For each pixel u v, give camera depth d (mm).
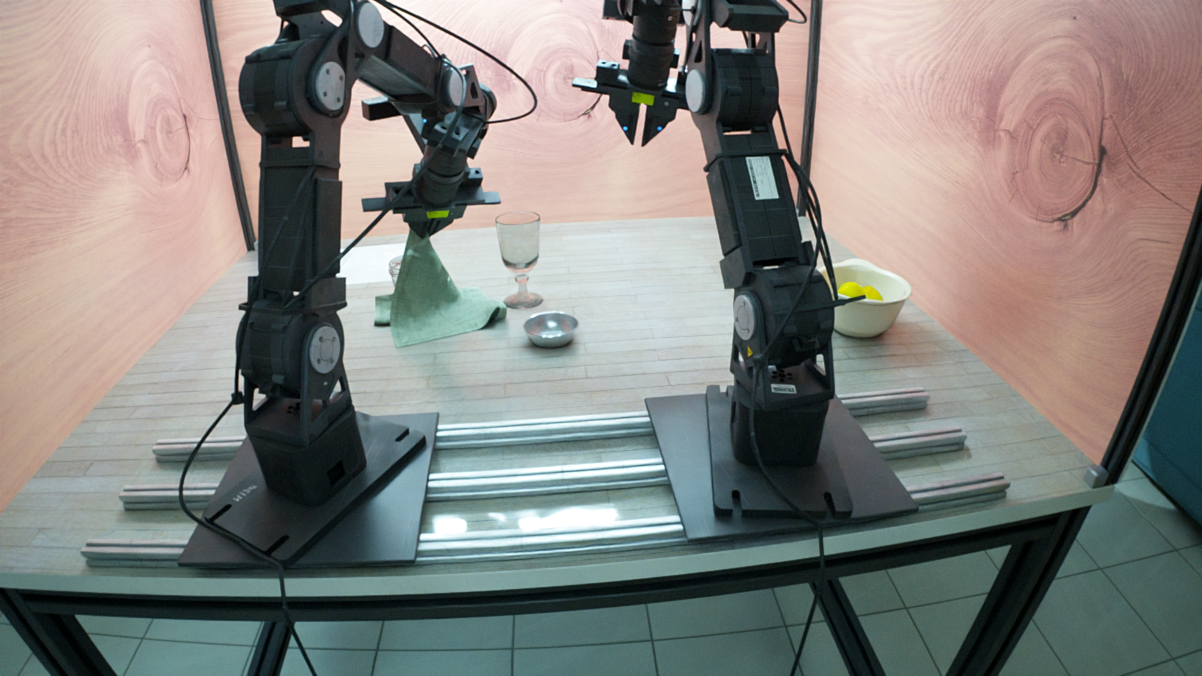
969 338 866
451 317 987
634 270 1155
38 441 673
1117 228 574
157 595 556
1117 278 581
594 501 629
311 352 532
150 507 611
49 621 588
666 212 1424
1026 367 744
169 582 534
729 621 1513
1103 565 1527
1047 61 640
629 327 957
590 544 565
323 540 547
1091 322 625
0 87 602
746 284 584
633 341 919
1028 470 627
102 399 813
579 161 1353
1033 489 600
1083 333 639
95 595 552
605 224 1397
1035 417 713
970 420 716
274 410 577
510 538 563
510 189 1369
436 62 682
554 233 1352
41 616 577
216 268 1204
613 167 1365
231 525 546
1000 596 726
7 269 631
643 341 918
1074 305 651
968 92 802
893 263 1070
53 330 715
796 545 570
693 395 742
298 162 515
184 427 750
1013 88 708
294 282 540
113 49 830
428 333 957
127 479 657
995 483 585
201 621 1501
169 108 1011
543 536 565
